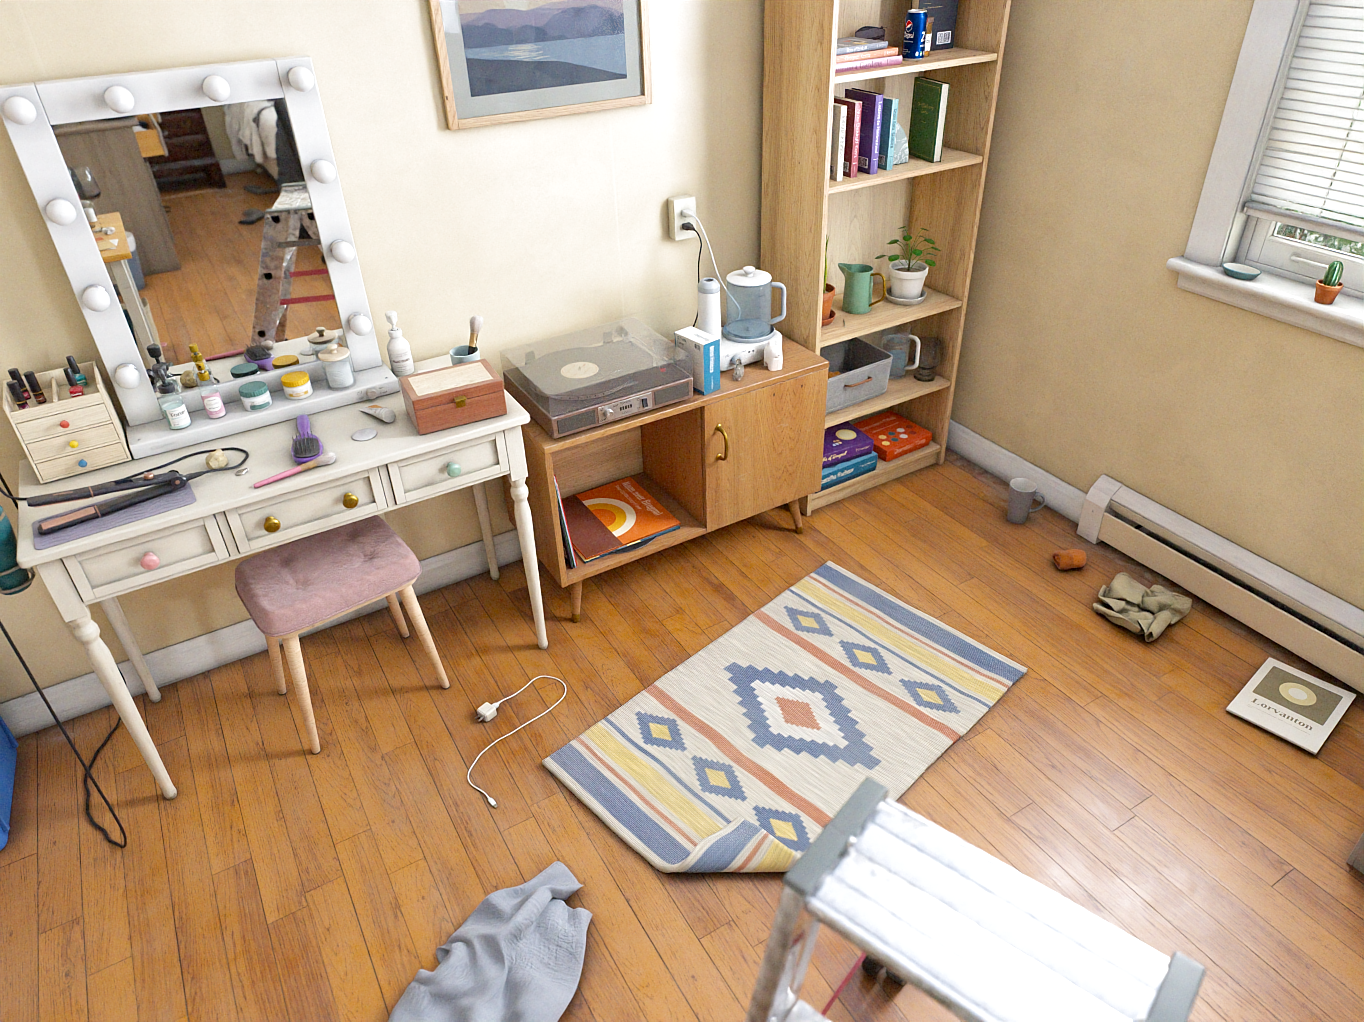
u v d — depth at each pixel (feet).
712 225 9.047
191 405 7.043
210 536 6.333
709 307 8.429
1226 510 8.423
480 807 7.056
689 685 8.030
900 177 8.630
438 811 7.036
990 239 9.819
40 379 6.552
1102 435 9.352
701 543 9.821
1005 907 3.583
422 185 7.448
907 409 11.196
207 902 6.450
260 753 7.569
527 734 7.656
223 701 8.077
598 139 8.033
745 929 6.166
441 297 7.967
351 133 7.001
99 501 6.249
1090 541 9.626
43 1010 5.849
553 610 8.973
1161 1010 3.182
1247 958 5.901
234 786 7.293
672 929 6.181
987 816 6.853
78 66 5.984
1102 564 9.321
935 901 3.612
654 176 8.477
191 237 6.540
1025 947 3.446
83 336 6.710
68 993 5.937
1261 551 8.251
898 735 7.498
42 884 6.608
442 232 7.710
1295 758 7.217
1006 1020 3.228
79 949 6.186
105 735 7.784
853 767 7.241
